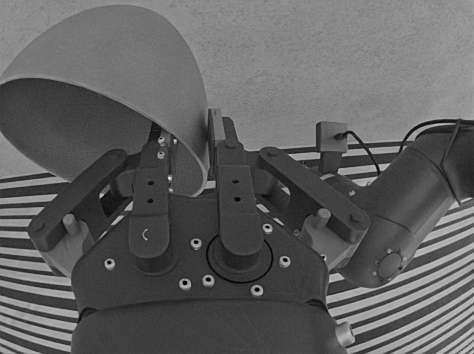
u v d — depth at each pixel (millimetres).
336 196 107
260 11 512
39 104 195
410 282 530
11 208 515
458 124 198
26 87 166
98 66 106
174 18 503
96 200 99
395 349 470
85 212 94
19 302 435
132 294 67
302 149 625
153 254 69
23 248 487
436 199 212
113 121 264
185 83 148
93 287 65
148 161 112
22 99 168
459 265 546
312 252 86
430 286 526
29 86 170
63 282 476
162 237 74
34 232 74
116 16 130
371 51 635
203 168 164
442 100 862
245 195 95
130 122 268
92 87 102
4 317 407
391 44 602
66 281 478
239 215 84
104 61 109
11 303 428
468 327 478
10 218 506
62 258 77
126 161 113
